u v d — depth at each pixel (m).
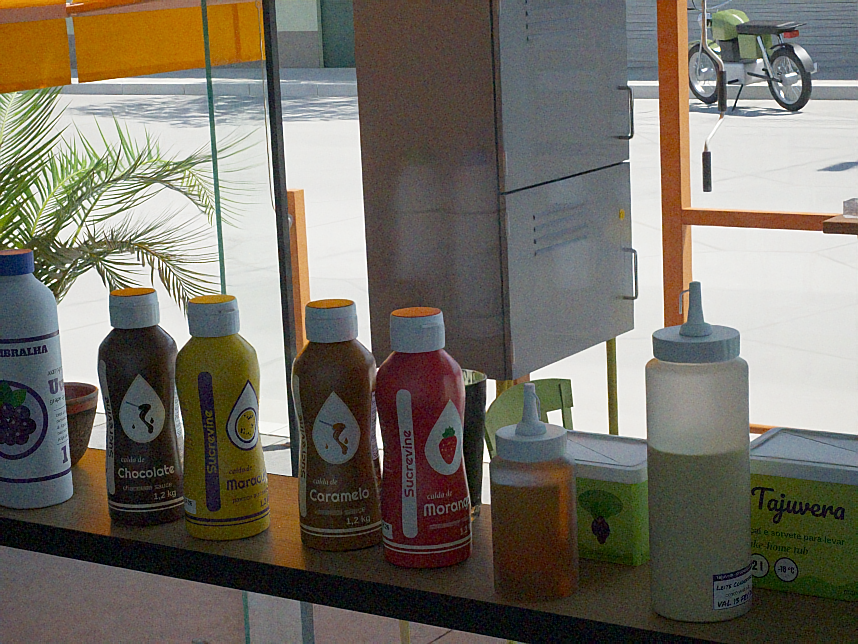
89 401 2.167
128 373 1.923
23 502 2.032
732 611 1.613
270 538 1.898
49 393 2.023
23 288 2.003
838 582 1.648
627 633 1.614
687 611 1.611
